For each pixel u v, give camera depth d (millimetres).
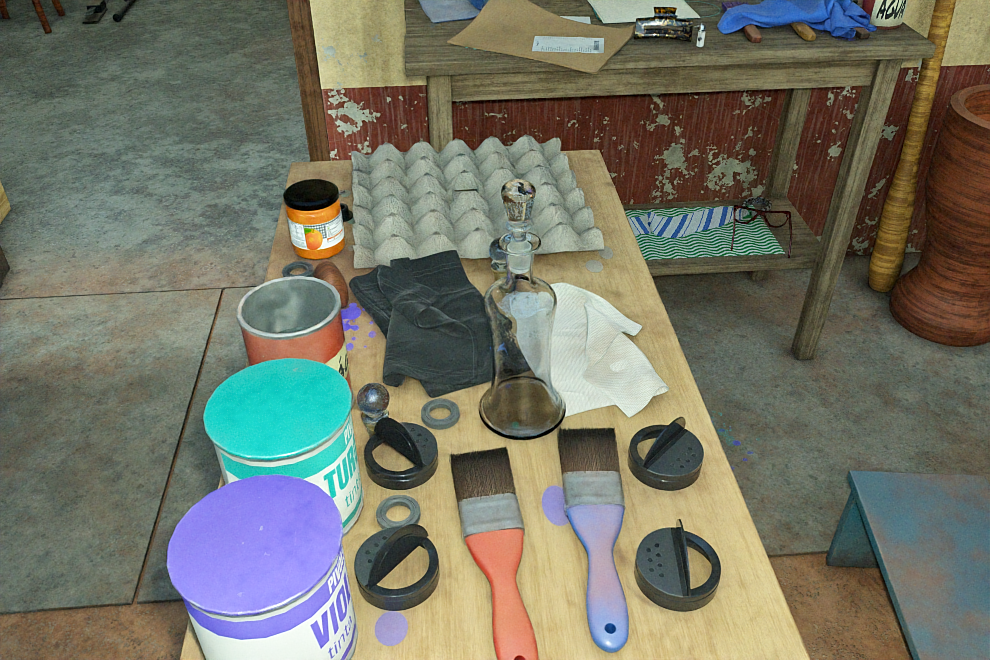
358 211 1075
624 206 2140
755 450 1828
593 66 1487
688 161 2205
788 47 1556
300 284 801
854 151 1731
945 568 1312
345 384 680
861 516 1414
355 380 864
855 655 1456
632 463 756
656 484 744
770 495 1728
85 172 2858
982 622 1237
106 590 1556
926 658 1193
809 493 1732
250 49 3781
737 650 625
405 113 2060
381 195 1110
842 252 1878
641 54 1531
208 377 2025
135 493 1740
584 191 1175
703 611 651
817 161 2237
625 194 2249
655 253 1966
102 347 2117
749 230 2044
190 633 638
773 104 2127
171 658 1457
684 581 649
